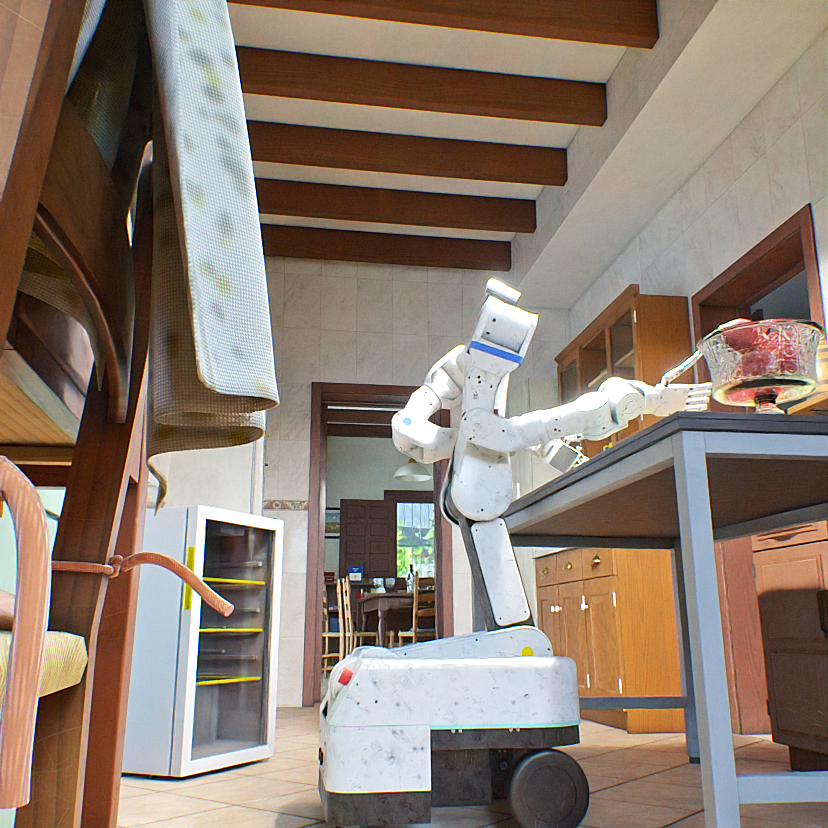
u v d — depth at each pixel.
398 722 1.830
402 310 5.889
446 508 2.304
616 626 3.855
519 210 5.322
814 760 2.652
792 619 2.689
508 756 2.263
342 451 10.435
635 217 4.767
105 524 0.604
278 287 5.782
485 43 3.957
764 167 3.682
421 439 2.393
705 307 4.183
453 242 5.842
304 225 5.676
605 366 5.019
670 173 4.320
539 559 5.001
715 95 3.702
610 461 1.705
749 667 3.784
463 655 2.044
